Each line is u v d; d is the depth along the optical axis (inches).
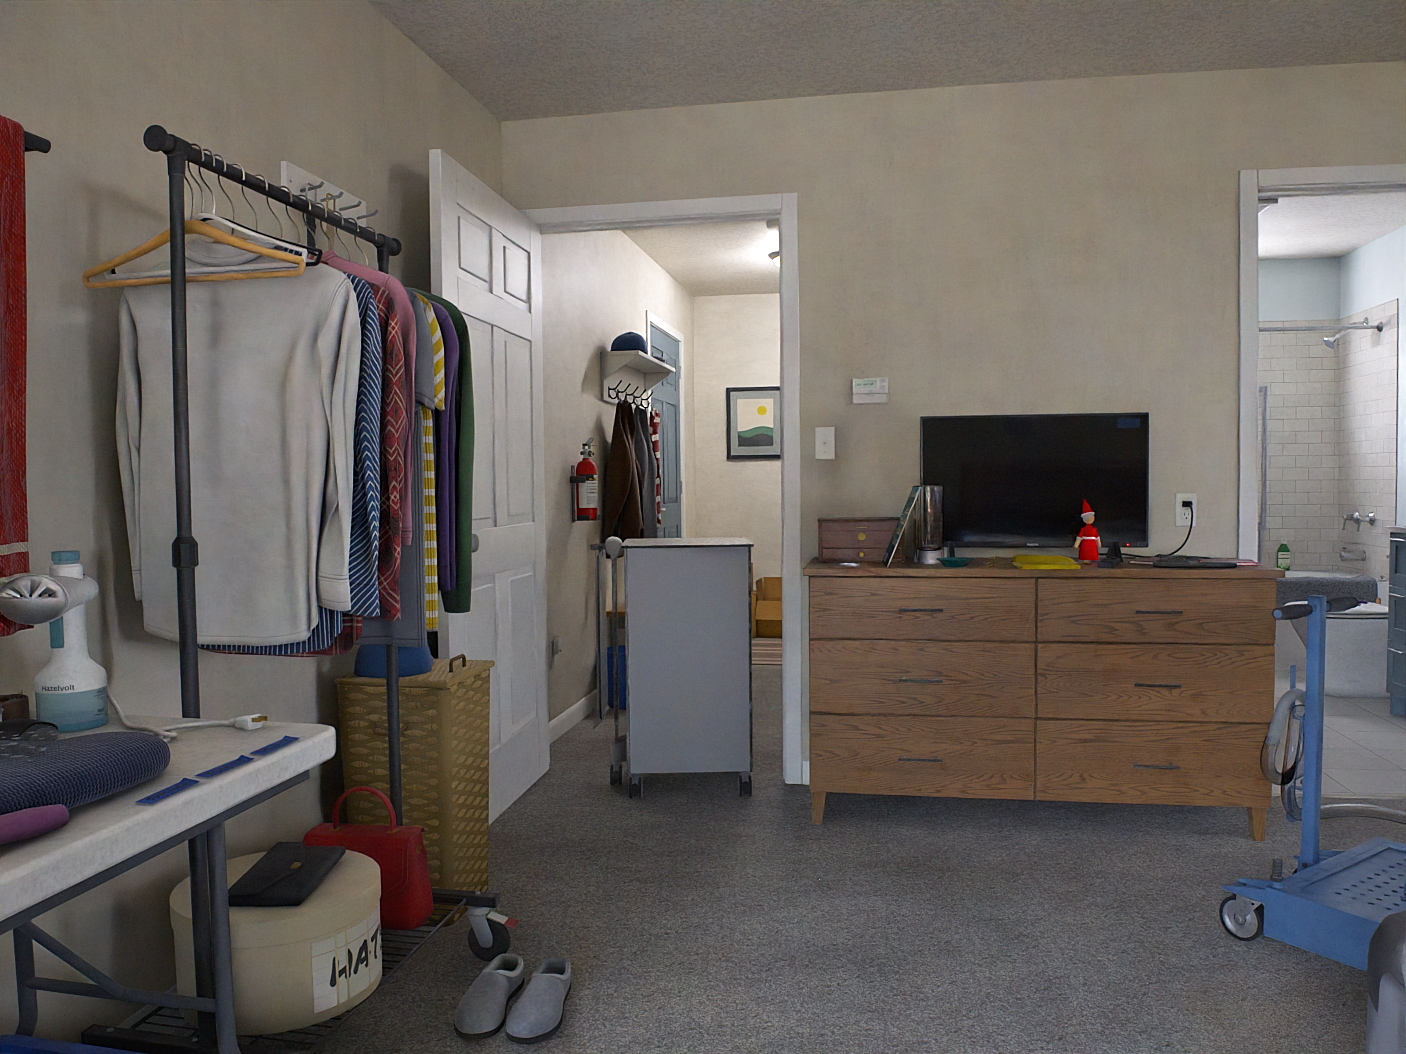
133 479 71.09
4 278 57.02
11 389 57.50
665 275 257.62
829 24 117.63
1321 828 121.48
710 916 100.36
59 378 68.82
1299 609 89.82
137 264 76.17
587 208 146.26
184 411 63.81
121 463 70.88
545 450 168.14
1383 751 154.73
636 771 138.03
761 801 136.69
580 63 128.11
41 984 57.21
